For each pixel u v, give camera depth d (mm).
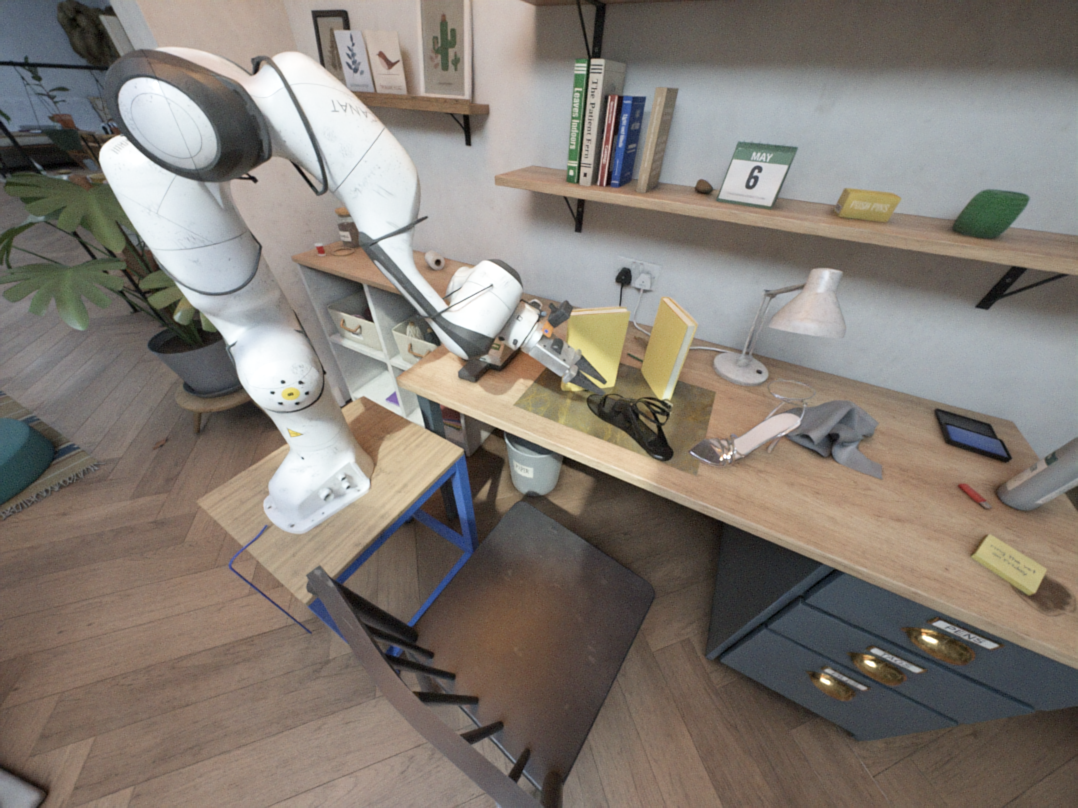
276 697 1033
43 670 1062
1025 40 632
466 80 1036
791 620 811
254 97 374
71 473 1564
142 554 1321
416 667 540
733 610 1052
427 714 355
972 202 682
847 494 739
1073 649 543
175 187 410
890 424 905
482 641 764
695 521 1506
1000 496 742
